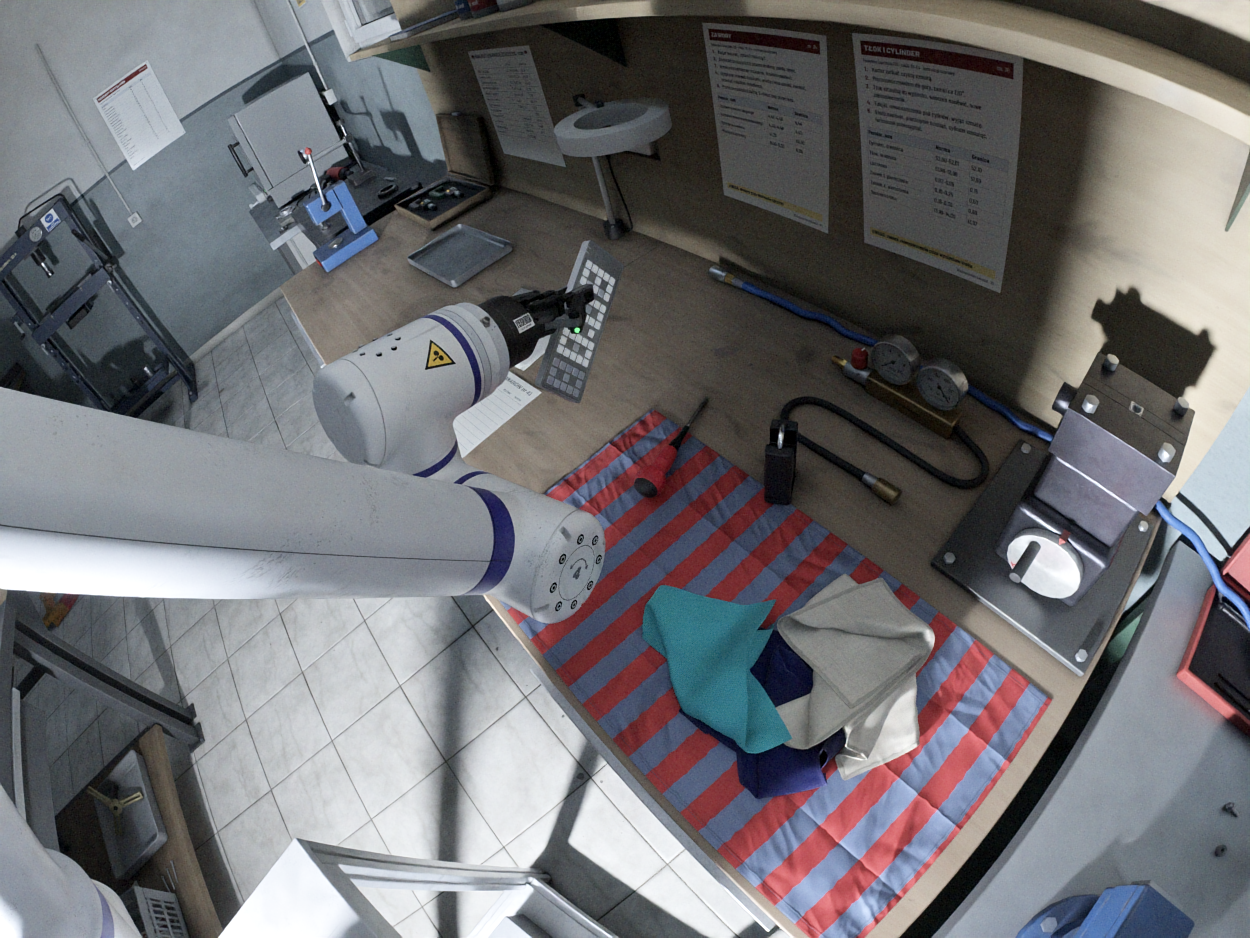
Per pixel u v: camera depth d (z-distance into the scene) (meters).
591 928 1.011
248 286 3.438
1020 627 0.522
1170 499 0.539
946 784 0.457
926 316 0.736
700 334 0.921
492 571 0.419
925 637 0.536
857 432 0.737
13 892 0.180
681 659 0.586
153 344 3.126
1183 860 0.343
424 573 0.358
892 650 0.542
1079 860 0.397
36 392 2.556
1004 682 0.499
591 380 0.906
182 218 2.857
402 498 0.342
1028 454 0.643
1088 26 0.297
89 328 2.721
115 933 0.271
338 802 1.410
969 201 0.564
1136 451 0.366
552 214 1.321
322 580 0.290
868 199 0.683
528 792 1.362
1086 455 0.415
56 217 2.003
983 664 0.518
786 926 0.413
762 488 0.715
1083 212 0.453
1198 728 0.422
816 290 0.884
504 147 1.356
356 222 1.467
